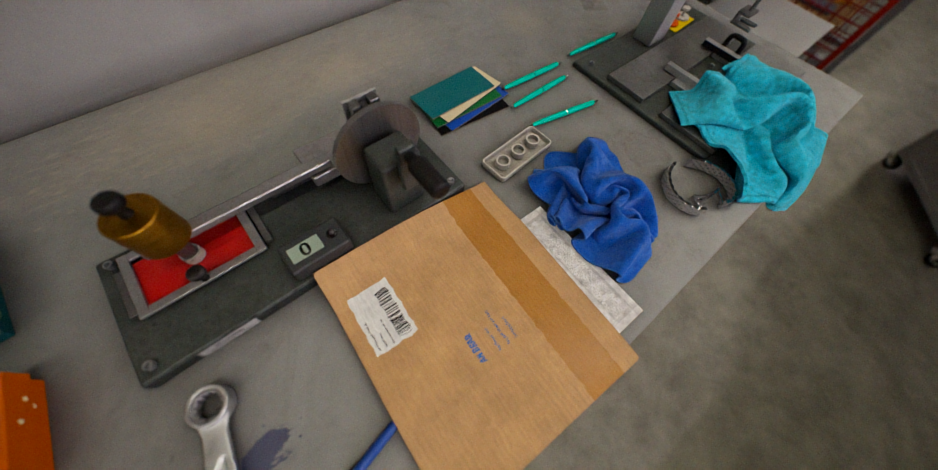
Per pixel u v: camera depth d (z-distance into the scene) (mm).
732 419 1184
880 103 2069
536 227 442
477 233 429
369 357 352
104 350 345
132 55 494
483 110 537
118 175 440
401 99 541
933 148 1619
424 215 422
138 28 478
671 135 535
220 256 374
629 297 406
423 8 660
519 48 623
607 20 685
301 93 532
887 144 1901
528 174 488
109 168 444
